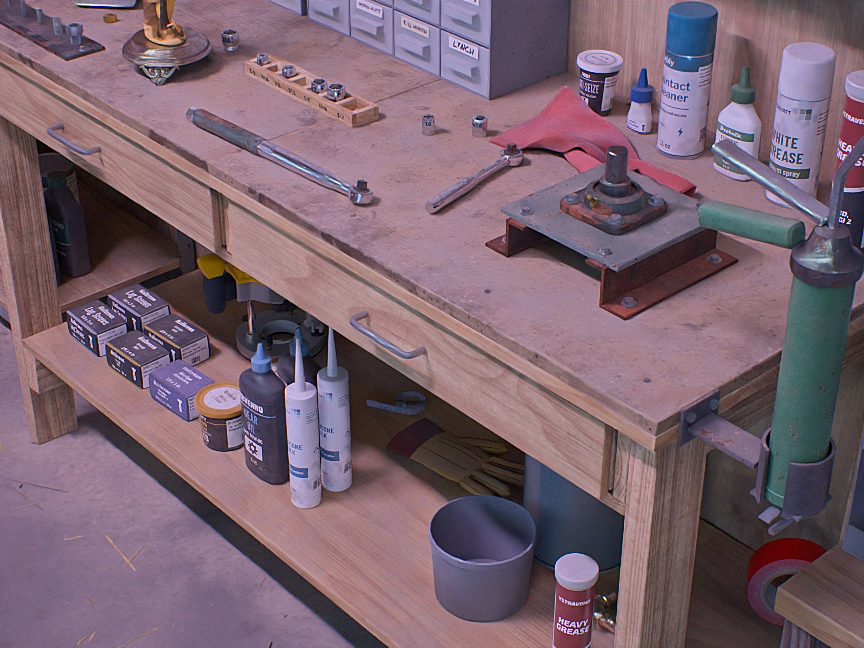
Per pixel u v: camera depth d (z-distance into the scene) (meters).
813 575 1.823
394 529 2.475
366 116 2.206
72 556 2.799
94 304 2.953
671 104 2.078
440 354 1.875
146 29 2.332
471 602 2.272
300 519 2.496
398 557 2.418
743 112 2.015
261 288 2.801
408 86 2.320
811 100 1.913
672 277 1.838
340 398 2.460
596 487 1.736
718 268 1.856
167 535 2.847
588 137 2.095
